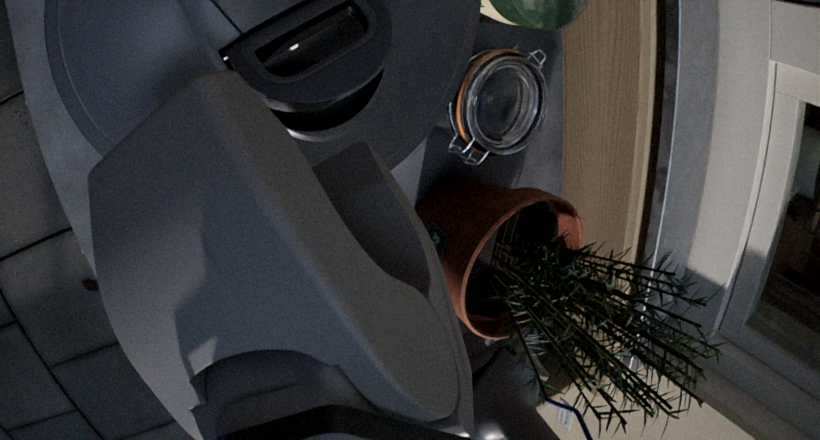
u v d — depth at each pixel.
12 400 1.062
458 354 0.155
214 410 0.123
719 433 0.574
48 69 0.270
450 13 0.273
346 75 0.218
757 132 0.475
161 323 0.116
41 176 0.955
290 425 0.103
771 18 0.393
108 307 0.121
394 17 0.253
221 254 0.105
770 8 0.389
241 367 0.123
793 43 0.378
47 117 0.283
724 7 0.450
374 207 0.183
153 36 0.197
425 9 0.262
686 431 0.646
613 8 0.419
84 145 0.308
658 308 0.291
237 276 0.105
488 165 0.515
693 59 0.462
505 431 0.432
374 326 0.111
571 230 0.440
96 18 0.180
